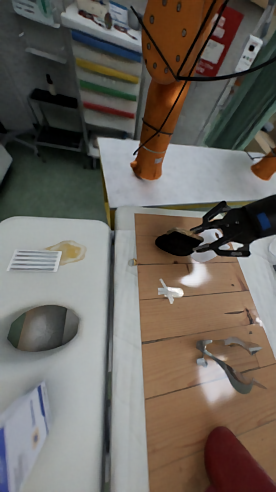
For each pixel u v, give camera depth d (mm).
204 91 1210
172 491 206
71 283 295
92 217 1148
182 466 219
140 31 837
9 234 309
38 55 915
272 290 409
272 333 351
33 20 845
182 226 434
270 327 357
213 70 1064
